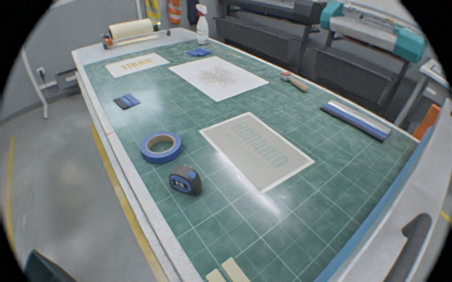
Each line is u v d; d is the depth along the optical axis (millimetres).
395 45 1470
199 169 537
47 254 1140
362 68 1674
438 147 356
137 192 485
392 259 209
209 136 633
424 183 289
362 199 481
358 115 723
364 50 2145
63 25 2037
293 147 608
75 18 2079
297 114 737
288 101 802
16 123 2133
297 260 380
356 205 469
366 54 2148
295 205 467
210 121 691
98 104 766
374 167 559
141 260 1175
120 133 634
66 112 2279
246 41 2728
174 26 2897
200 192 486
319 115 738
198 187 469
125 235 1279
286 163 560
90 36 2312
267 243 403
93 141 1916
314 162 567
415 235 180
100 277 1086
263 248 396
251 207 461
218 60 1089
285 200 476
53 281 1015
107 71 986
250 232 419
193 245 396
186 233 413
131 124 669
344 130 679
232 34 2860
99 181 1578
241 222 434
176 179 448
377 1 1769
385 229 236
